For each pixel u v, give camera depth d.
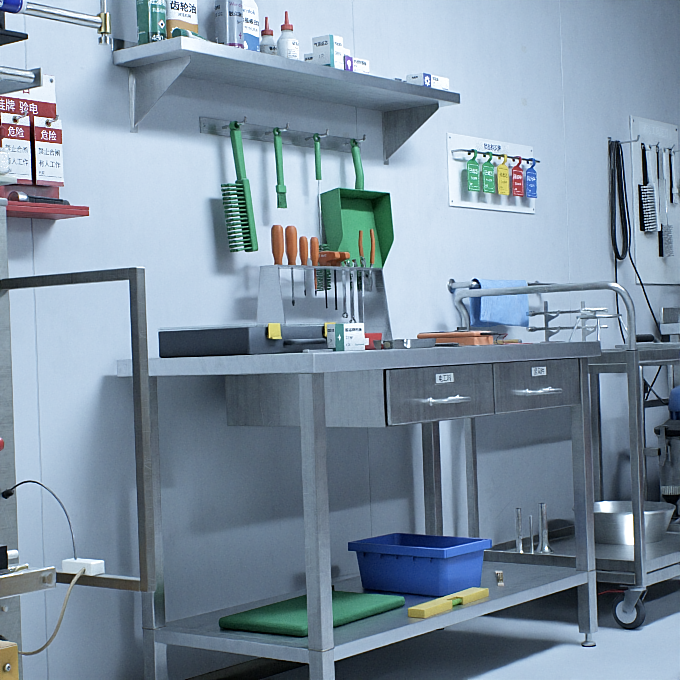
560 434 4.850
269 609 3.272
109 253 3.278
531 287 4.069
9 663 1.836
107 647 3.237
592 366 4.020
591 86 5.095
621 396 5.201
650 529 4.485
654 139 5.451
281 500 3.719
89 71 3.247
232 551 3.568
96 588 3.217
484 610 3.407
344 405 3.215
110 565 3.252
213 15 3.573
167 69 3.276
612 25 5.233
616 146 5.147
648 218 5.326
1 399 2.054
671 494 4.797
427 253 4.269
